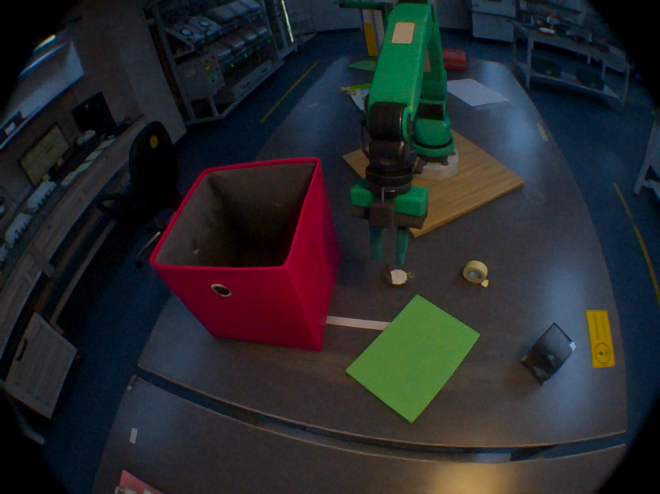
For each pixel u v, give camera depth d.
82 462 1.195
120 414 0.611
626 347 1.158
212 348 0.715
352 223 0.904
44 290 2.053
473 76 1.545
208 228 0.715
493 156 1.015
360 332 0.687
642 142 2.339
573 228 0.752
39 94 1.614
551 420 0.462
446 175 0.930
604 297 0.594
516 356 0.575
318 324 0.639
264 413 0.600
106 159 1.929
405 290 0.736
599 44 2.452
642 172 1.651
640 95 3.397
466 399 0.545
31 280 1.361
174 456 0.539
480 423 0.506
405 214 0.468
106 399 1.510
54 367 1.432
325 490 0.475
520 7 3.959
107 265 2.334
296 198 0.727
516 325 0.620
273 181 0.698
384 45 0.444
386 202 0.459
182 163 3.190
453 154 0.943
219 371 0.672
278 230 0.814
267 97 3.985
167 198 1.946
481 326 0.639
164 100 3.070
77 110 1.986
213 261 0.741
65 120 2.008
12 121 1.280
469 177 0.933
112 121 2.217
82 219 2.392
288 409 0.597
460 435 0.501
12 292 1.199
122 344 1.778
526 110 1.227
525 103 1.277
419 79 0.426
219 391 0.640
